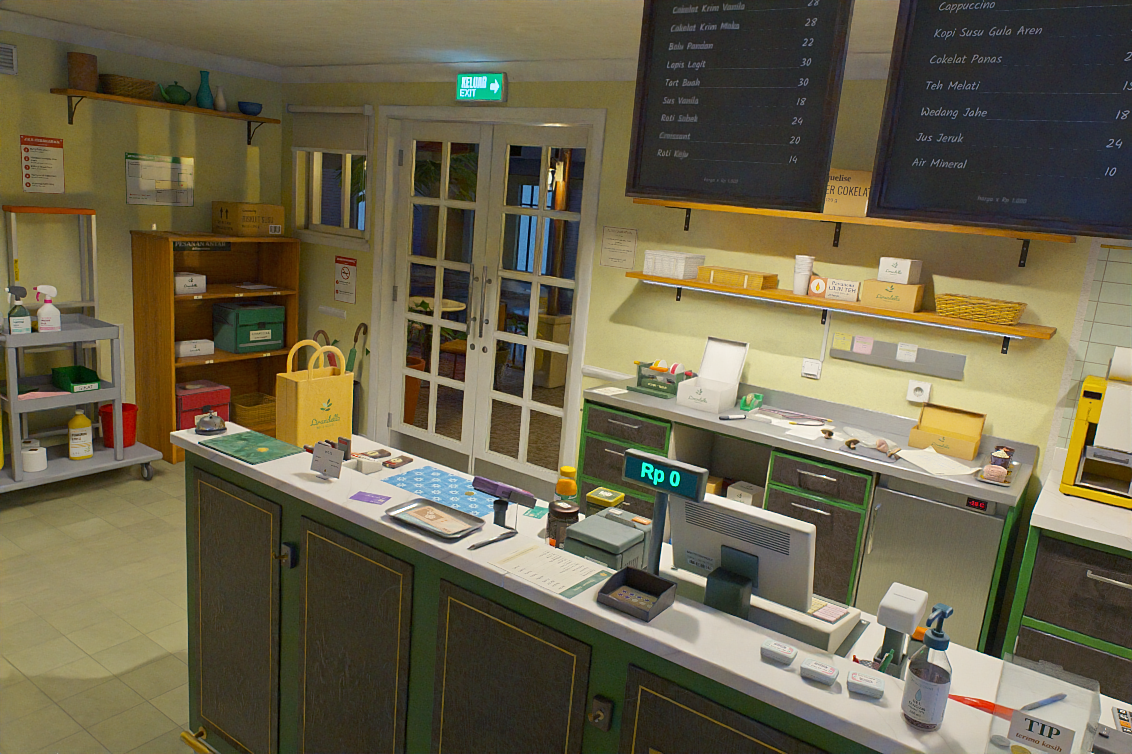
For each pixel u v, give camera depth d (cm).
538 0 288.5
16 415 397.0
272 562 208.9
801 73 144.9
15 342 390.3
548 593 152.8
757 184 152.1
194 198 512.1
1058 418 310.1
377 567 185.1
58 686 276.6
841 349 353.6
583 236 423.1
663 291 400.7
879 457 306.3
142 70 471.6
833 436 331.5
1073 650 261.7
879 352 344.8
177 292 478.9
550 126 438.9
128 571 358.0
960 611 294.5
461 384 501.3
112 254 477.8
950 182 133.3
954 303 306.1
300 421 242.8
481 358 488.2
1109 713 152.7
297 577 204.5
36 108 431.2
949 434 326.7
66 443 462.5
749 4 148.7
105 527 398.4
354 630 192.9
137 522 407.1
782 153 148.6
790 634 163.6
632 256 407.9
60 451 449.3
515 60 424.0
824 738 128.4
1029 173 126.7
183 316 519.6
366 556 186.9
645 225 401.9
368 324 527.2
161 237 463.1
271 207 520.7
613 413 368.0
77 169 453.4
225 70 511.4
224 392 514.6
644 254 404.2
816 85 143.7
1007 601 328.4
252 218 509.7
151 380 490.9
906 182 137.2
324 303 549.9
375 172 506.0
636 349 413.8
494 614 165.7
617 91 401.5
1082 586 258.0
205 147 511.5
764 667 134.2
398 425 537.6
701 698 139.9
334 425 253.4
